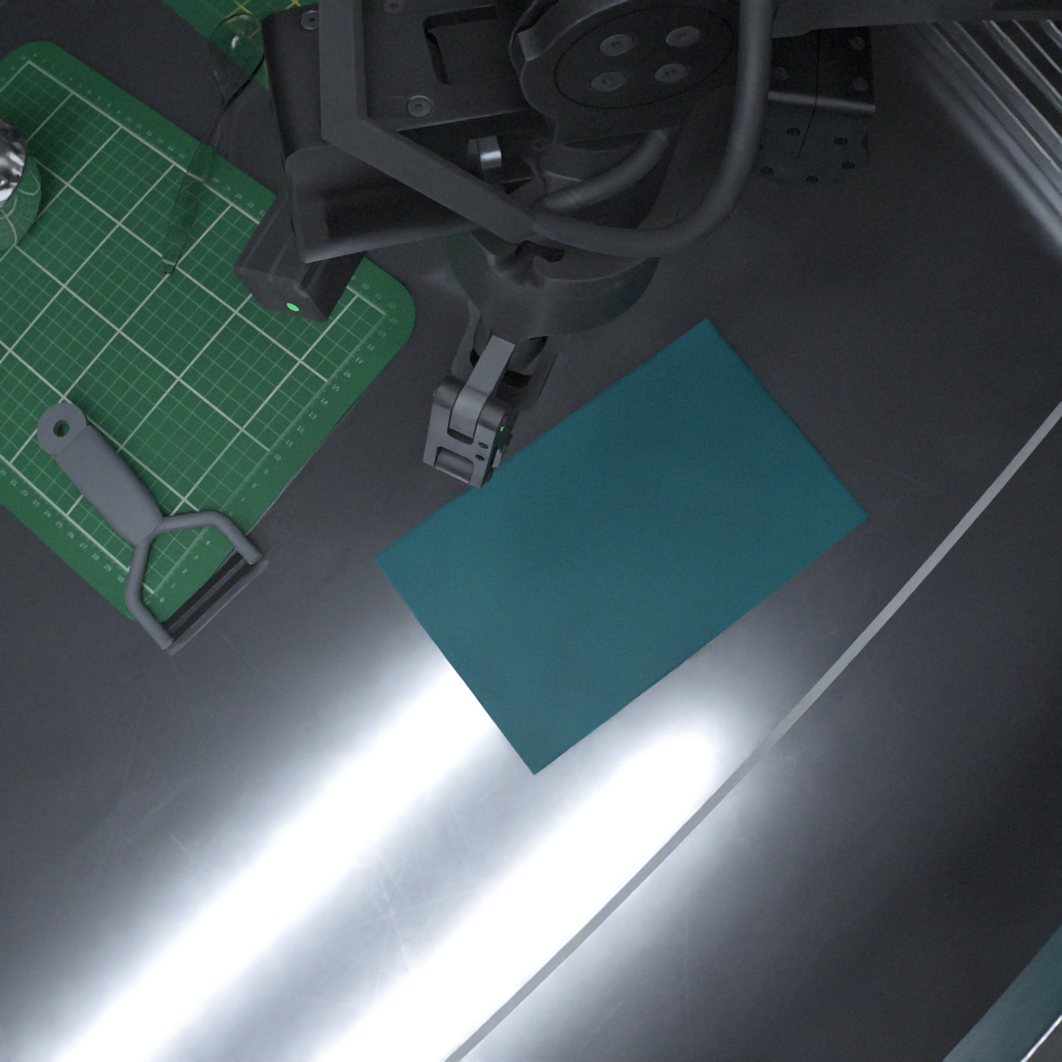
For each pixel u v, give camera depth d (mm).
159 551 701
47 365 724
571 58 280
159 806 673
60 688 686
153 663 690
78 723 682
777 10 290
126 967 653
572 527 706
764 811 676
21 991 648
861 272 743
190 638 693
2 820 669
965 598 701
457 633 693
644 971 657
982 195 756
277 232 432
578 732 682
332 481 713
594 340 732
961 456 719
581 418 719
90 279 736
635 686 688
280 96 317
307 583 700
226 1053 644
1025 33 741
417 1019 650
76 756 678
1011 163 762
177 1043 644
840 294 740
